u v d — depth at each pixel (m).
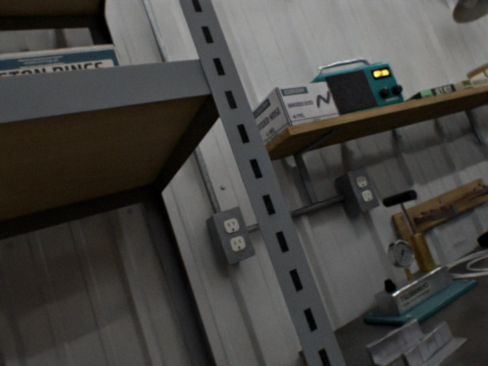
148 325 0.725
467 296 0.792
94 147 0.482
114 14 0.908
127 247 0.751
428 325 0.717
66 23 0.823
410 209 1.094
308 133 0.784
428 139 1.264
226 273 0.839
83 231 0.743
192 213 0.846
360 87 0.970
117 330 0.717
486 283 0.828
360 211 0.963
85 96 0.313
